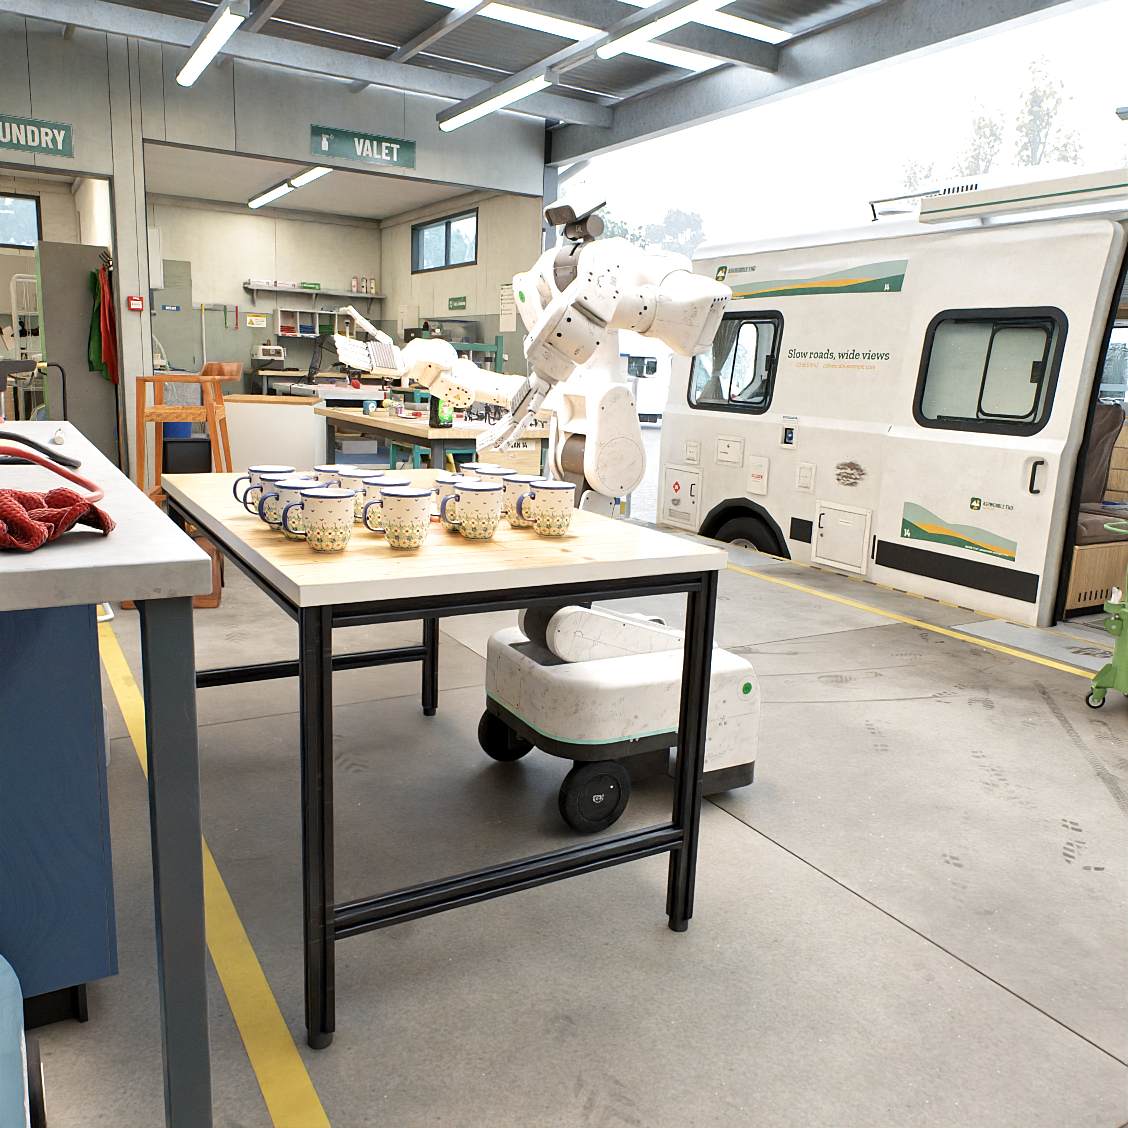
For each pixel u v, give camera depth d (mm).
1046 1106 1454
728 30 5430
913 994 1706
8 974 1243
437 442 3944
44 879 1475
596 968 1743
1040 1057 1559
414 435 3991
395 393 6778
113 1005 1592
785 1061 1526
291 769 2526
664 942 1830
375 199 9354
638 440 2239
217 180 8673
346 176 8225
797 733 2928
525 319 2415
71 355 7035
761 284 6057
